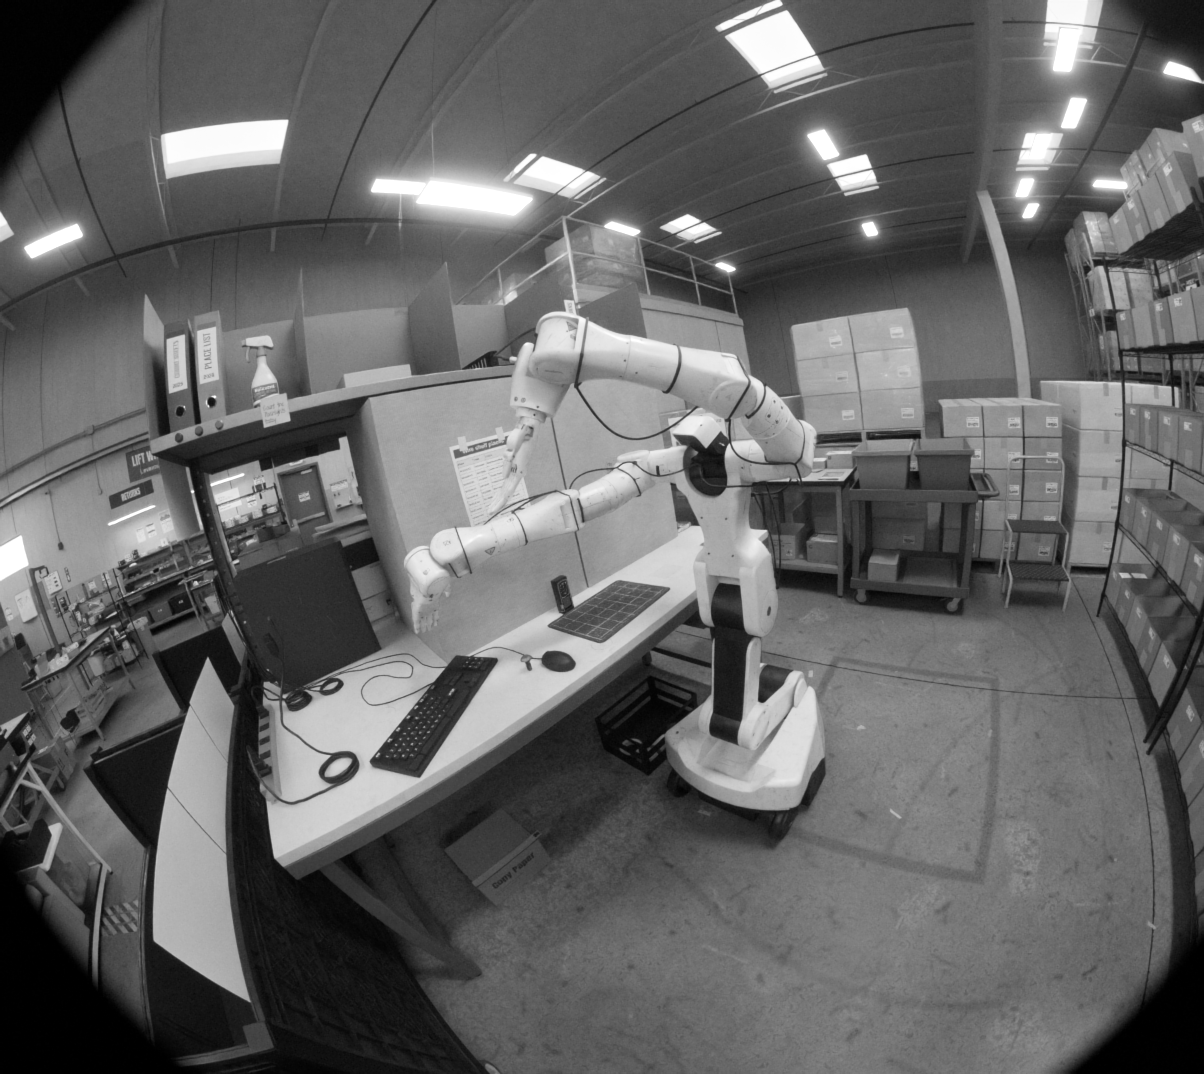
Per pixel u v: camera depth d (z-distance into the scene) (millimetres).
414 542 969
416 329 1327
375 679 979
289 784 539
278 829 414
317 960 274
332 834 448
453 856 1018
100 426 2953
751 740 1083
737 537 1021
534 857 1094
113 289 2494
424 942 553
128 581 3531
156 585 3842
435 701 829
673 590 1296
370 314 1232
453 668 978
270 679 857
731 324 6977
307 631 967
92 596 2011
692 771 1208
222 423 629
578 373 588
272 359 975
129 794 364
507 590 1188
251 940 172
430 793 613
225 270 4636
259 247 5106
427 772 626
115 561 3370
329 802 515
